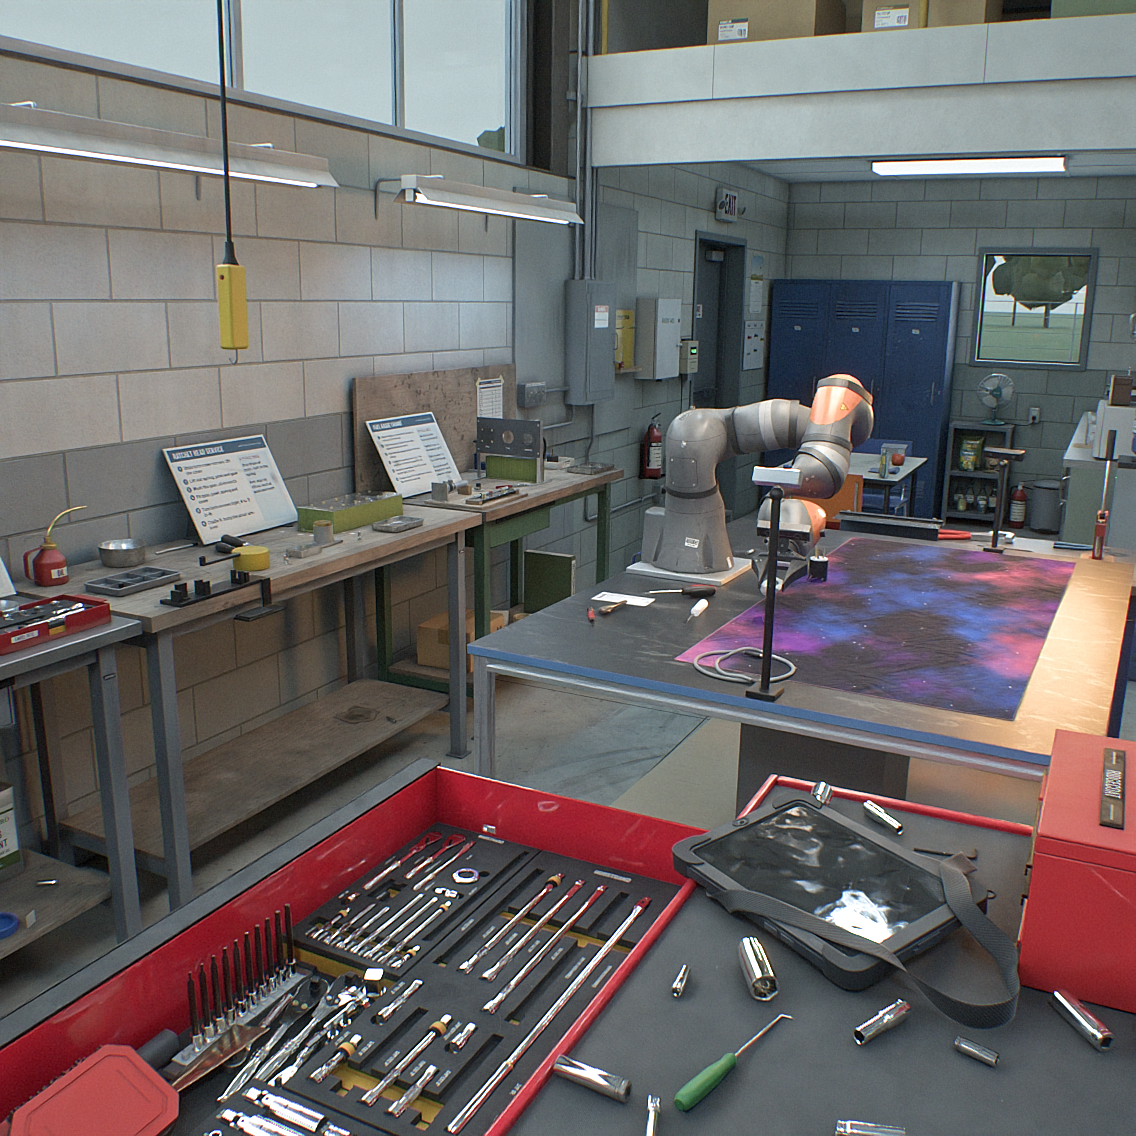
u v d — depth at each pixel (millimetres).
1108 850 942
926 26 4665
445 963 1293
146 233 3133
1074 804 1022
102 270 3014
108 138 2585
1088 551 3863
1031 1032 939
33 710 2920
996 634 2571
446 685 4197
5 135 2313
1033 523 8181
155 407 3245
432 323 4489
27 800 2997
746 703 2141
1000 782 3305
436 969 1266
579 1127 827
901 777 3040
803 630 2583
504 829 1576
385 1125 1019
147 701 3354
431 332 4490
